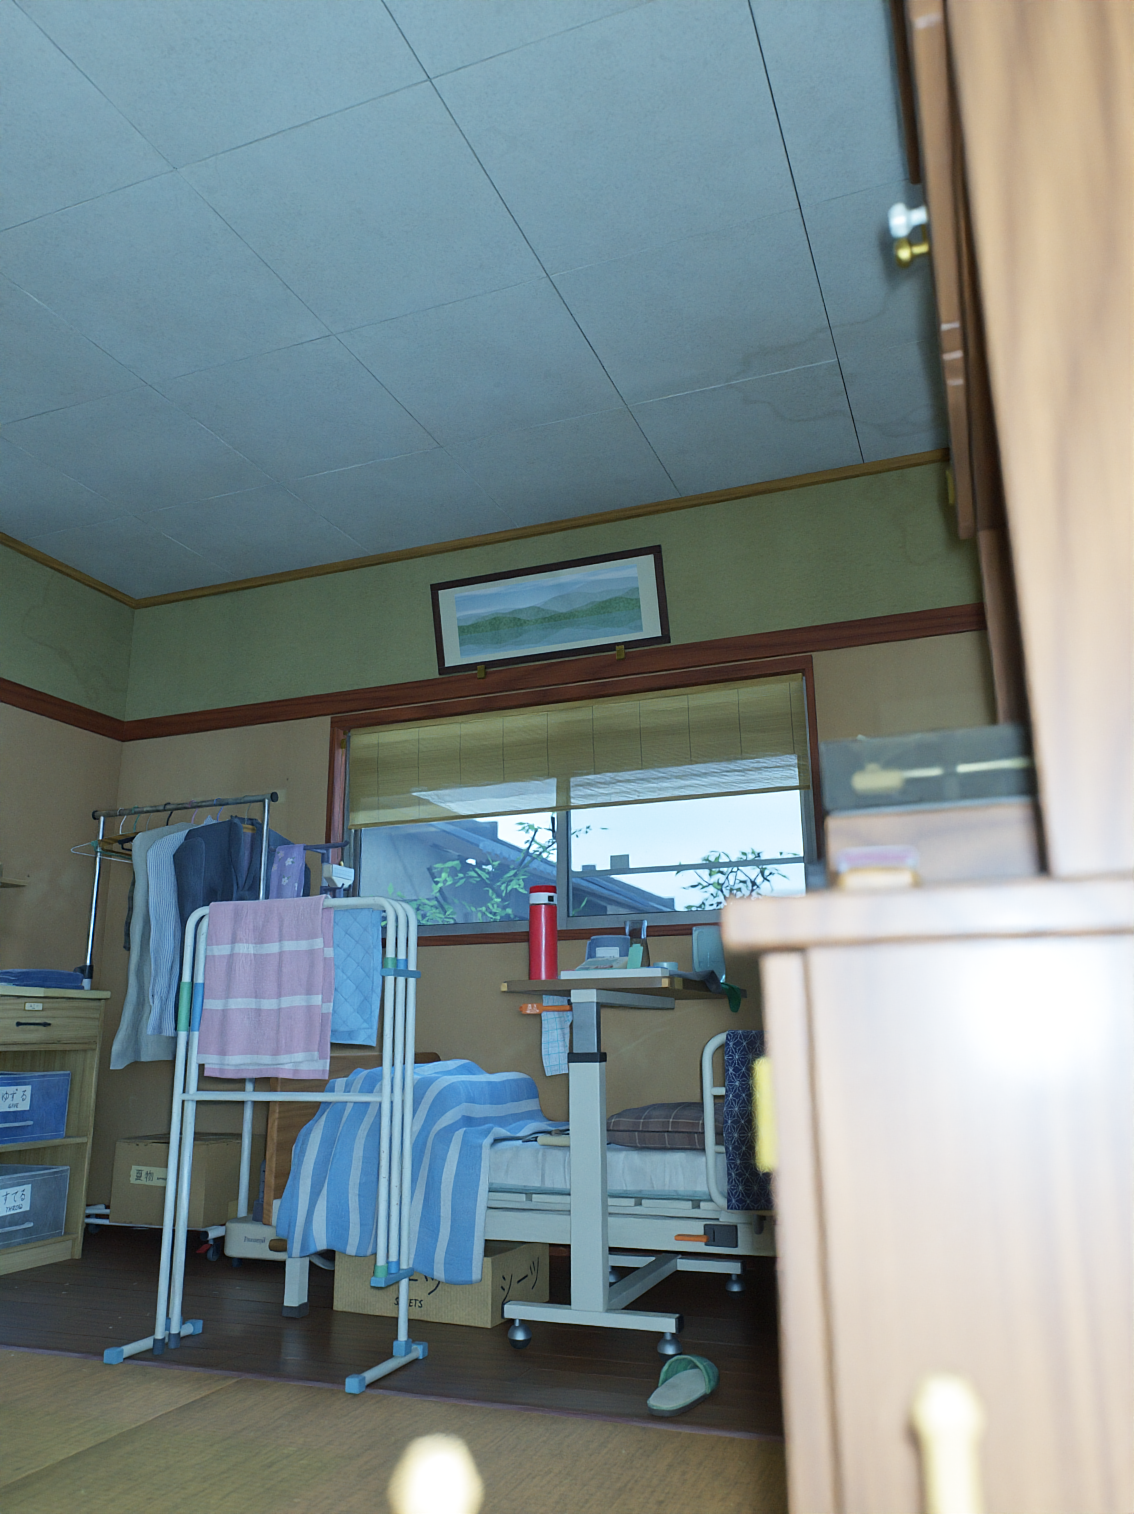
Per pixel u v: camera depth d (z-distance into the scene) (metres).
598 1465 1.691
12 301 2.730
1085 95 0.544
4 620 3.959
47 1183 3.270
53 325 2.823
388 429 3.319
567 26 2.004
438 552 4.075
